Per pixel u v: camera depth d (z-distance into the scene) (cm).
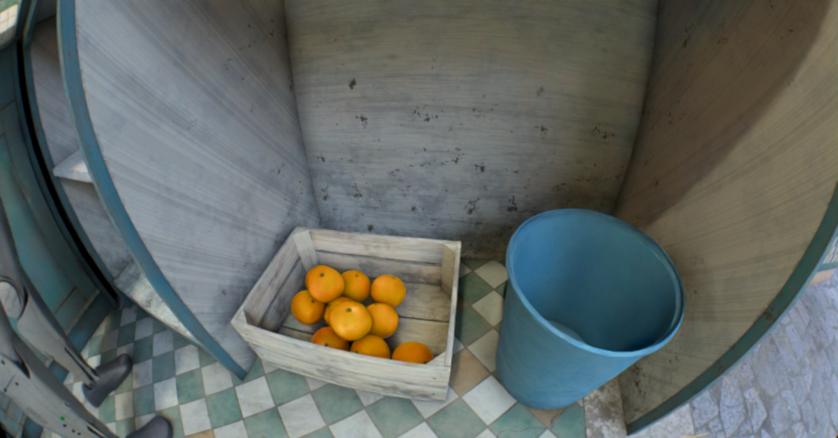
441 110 53.4
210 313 36.5
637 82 41.6
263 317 47.8
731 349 16.8
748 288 16.7
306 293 53.7
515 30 42.5
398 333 53.9
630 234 38.4
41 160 36.8
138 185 23.7
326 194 69.9
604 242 42.4
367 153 61.4
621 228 39.7
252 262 47.9
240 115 41.3
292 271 58.5
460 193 62.8
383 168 62.8
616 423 33.6
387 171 63.1
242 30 36.7
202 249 35.6
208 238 36.8
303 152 63.0
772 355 27.7
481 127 53.8
